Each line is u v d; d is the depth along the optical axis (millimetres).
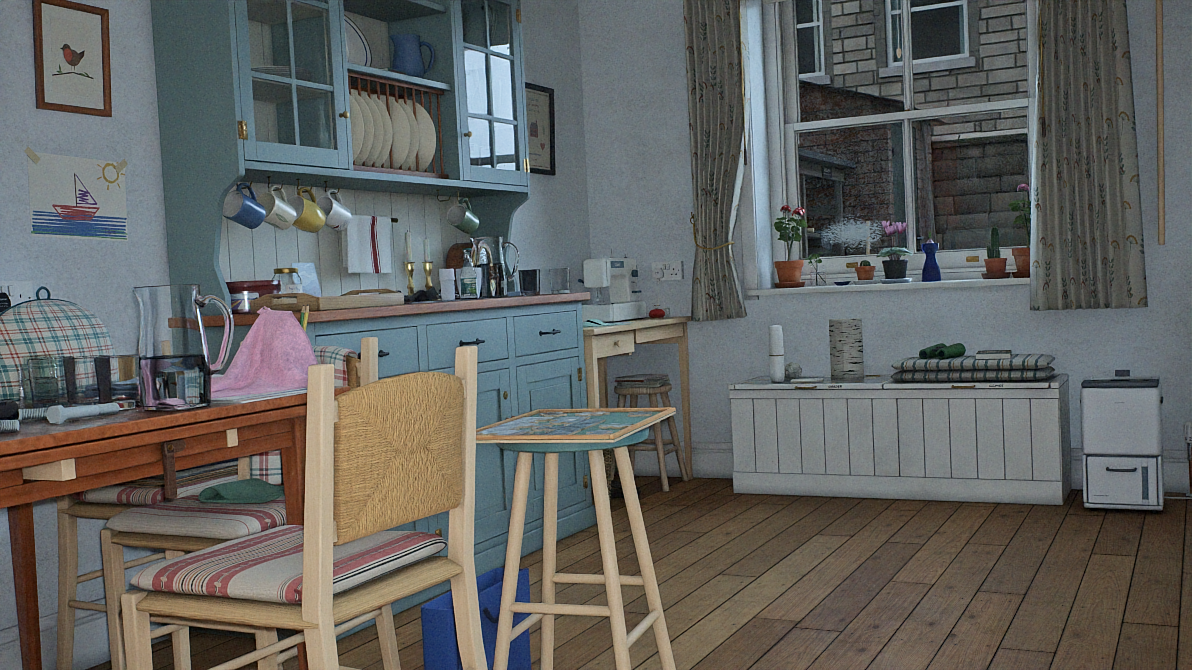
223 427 2040
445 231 4499
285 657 2387
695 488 5178
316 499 1754
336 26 3539
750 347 5320
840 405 4790
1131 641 2843
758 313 5293
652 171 5474
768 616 3201
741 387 4955
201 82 3205
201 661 3057
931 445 4639
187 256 3271
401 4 3945
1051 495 4450
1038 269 4631
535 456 4159
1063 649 2810
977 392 4544
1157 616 3027
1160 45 4475
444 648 2452
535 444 2337
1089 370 4697
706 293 5275
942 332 4940
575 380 4430
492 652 2588
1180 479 4560
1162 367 4579
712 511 4656
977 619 3079
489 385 3897
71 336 2429
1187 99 4478
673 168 5427
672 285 5468
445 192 4325
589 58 5578
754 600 3364
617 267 5189
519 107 4482
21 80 2933
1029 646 2844
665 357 5509
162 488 2778
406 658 2996
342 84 3558
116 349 3171
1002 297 4824
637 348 5570
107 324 3147
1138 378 4319
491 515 3894
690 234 5412
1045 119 4627
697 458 5450
